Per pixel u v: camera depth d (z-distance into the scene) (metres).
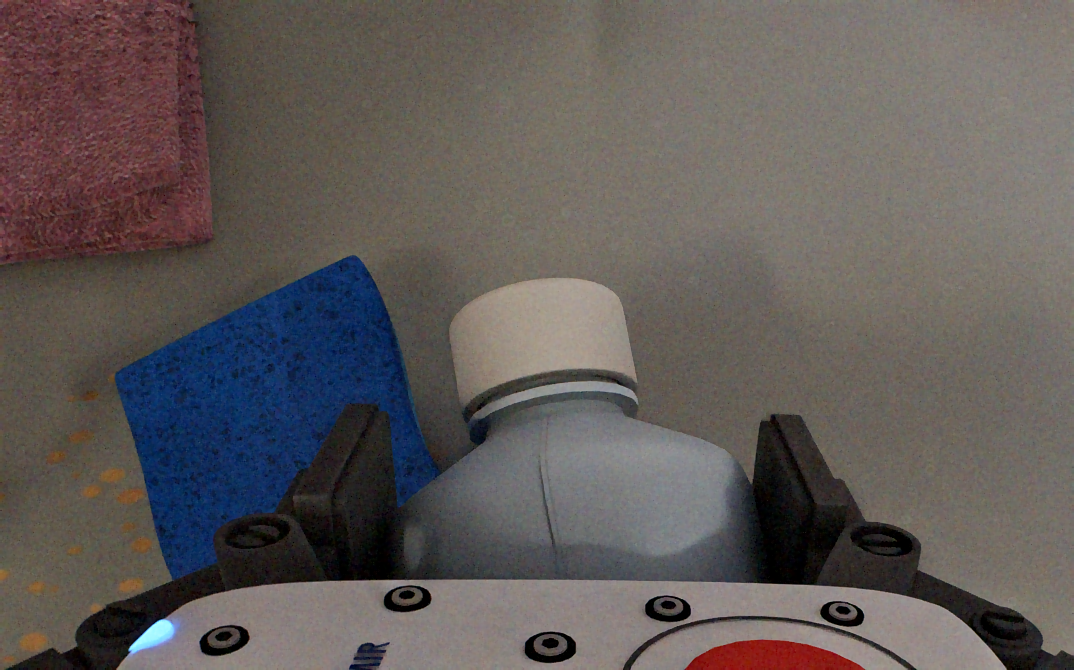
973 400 0.269
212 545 0.201
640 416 0.248
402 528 0.146
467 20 0.232
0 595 0.214
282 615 0.094
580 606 0.100
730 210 0.251
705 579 0.143
